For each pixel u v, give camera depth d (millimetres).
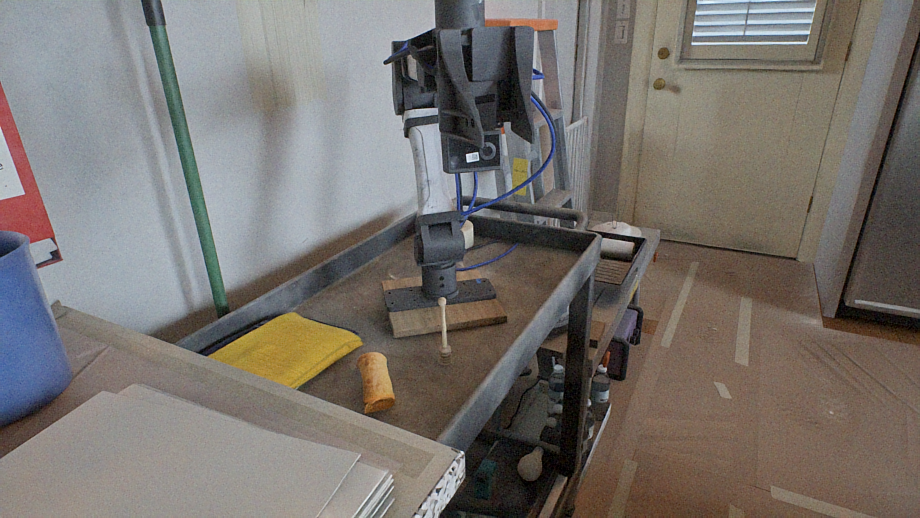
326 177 1202
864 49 2545
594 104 3112
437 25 604
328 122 1177
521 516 1242
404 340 882
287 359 793
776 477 1604
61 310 724
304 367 778
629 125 3168
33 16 674
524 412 1875
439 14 595
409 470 456
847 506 1503
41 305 538
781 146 2862
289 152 1091
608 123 3234
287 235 1126
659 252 3172
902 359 2135
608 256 1859
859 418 1829
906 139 2011
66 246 753
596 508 1517
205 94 903
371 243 1172
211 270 889
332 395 754
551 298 892
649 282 2813
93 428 468
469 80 556
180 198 895
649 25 2929
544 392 1980
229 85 941
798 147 2828
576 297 1191
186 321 945
